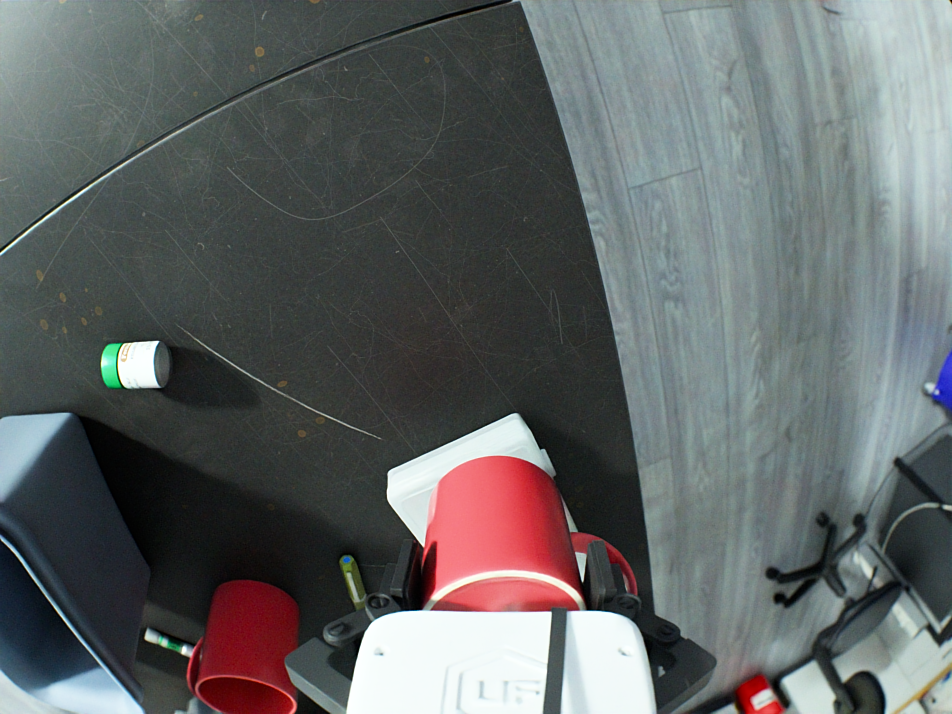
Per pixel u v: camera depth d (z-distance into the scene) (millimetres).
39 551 206
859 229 1170
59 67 206
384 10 232
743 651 2201
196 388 313
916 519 1627
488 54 251
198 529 365
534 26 868
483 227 296
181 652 439
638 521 429
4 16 176
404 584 217
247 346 306
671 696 156
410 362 328
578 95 943
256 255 283
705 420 1373
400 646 166
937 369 1518
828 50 923
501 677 151
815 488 1643
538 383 348
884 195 1131
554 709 131
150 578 385
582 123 971
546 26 870
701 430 1387
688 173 1046
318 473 356
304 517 372
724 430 1404
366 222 285
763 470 1524
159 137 242
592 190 1039
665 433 1367
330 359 319
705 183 1061
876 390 1477
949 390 1403
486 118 267
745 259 1163
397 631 173
